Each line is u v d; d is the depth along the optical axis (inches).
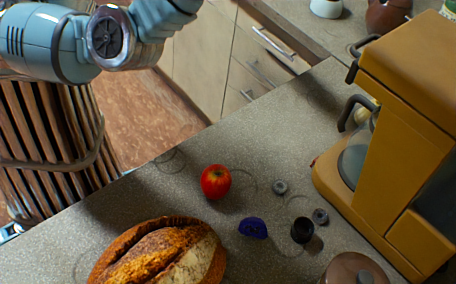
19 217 56.53
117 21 22.91
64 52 24.80
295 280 29.98
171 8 21.78
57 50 24.70
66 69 25.27
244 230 31.39
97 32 23.58
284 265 30.62
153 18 22.44
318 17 52.43
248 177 35.33
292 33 51.54
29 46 25.31
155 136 83.81
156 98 90.66
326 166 34.72
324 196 34.36
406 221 28.42
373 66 25.44
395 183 27.83
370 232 31.73
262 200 34.01
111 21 23.02
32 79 37.53
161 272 25.40
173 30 23.47
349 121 41.10
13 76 36.41
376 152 28.03
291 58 53.48
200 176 34.82
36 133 44.36
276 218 33.08
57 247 29.50
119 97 89.56
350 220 33.00
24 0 30.09
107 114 86.07
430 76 24.15
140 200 32.70
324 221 32.95
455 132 22.97
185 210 32.59
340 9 52.34
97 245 29.94
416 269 29.66
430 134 24.25
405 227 28.72
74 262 28.96
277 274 30.11
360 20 53.12
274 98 41.97
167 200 32.98
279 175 35.85
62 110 42.19
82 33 24.74
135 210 32.09
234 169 35.70
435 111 23.41
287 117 40.45
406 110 24.87
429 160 25.02
